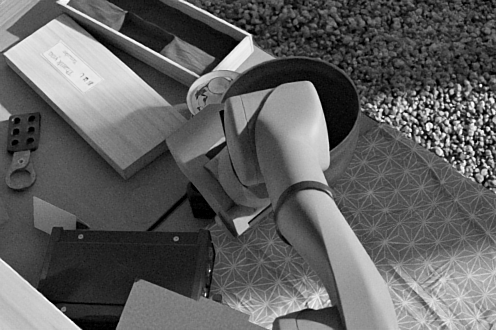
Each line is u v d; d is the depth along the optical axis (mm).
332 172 1215
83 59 1482
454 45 2208
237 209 1039
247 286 1257
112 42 1505
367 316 653
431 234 1232
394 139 1314
